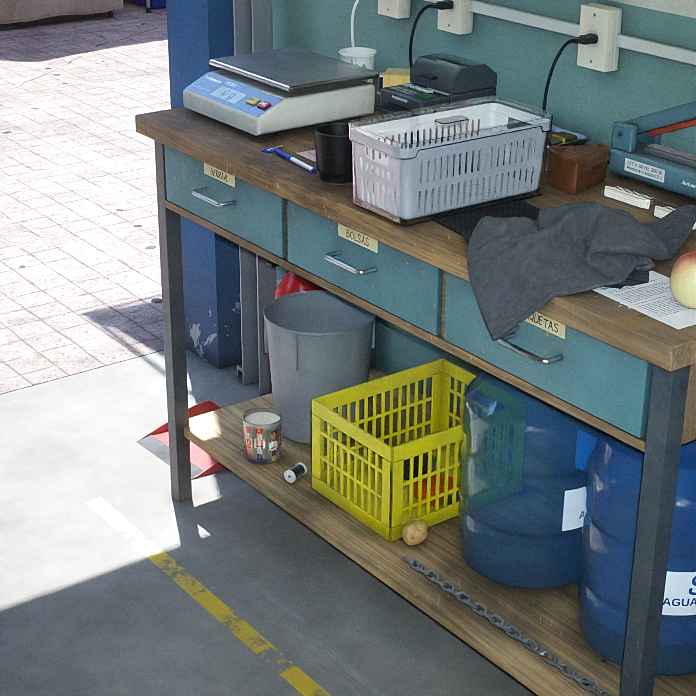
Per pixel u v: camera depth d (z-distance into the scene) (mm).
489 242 2115
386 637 2755
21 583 2917
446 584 2591
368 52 2959
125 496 3242
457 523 2786
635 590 2057
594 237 2090
